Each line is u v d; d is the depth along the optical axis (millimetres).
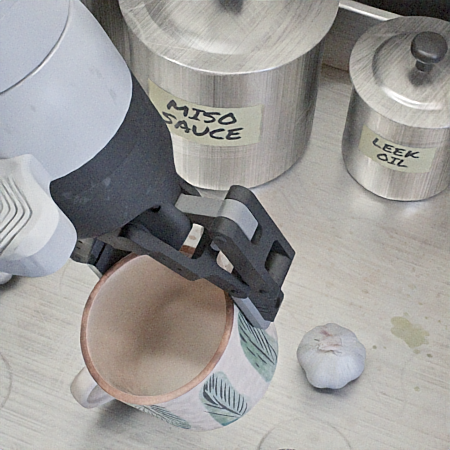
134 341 620
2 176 431
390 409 850
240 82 832
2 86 406
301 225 938
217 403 567
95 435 832
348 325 888
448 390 860
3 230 413
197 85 840
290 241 929
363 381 862
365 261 921
